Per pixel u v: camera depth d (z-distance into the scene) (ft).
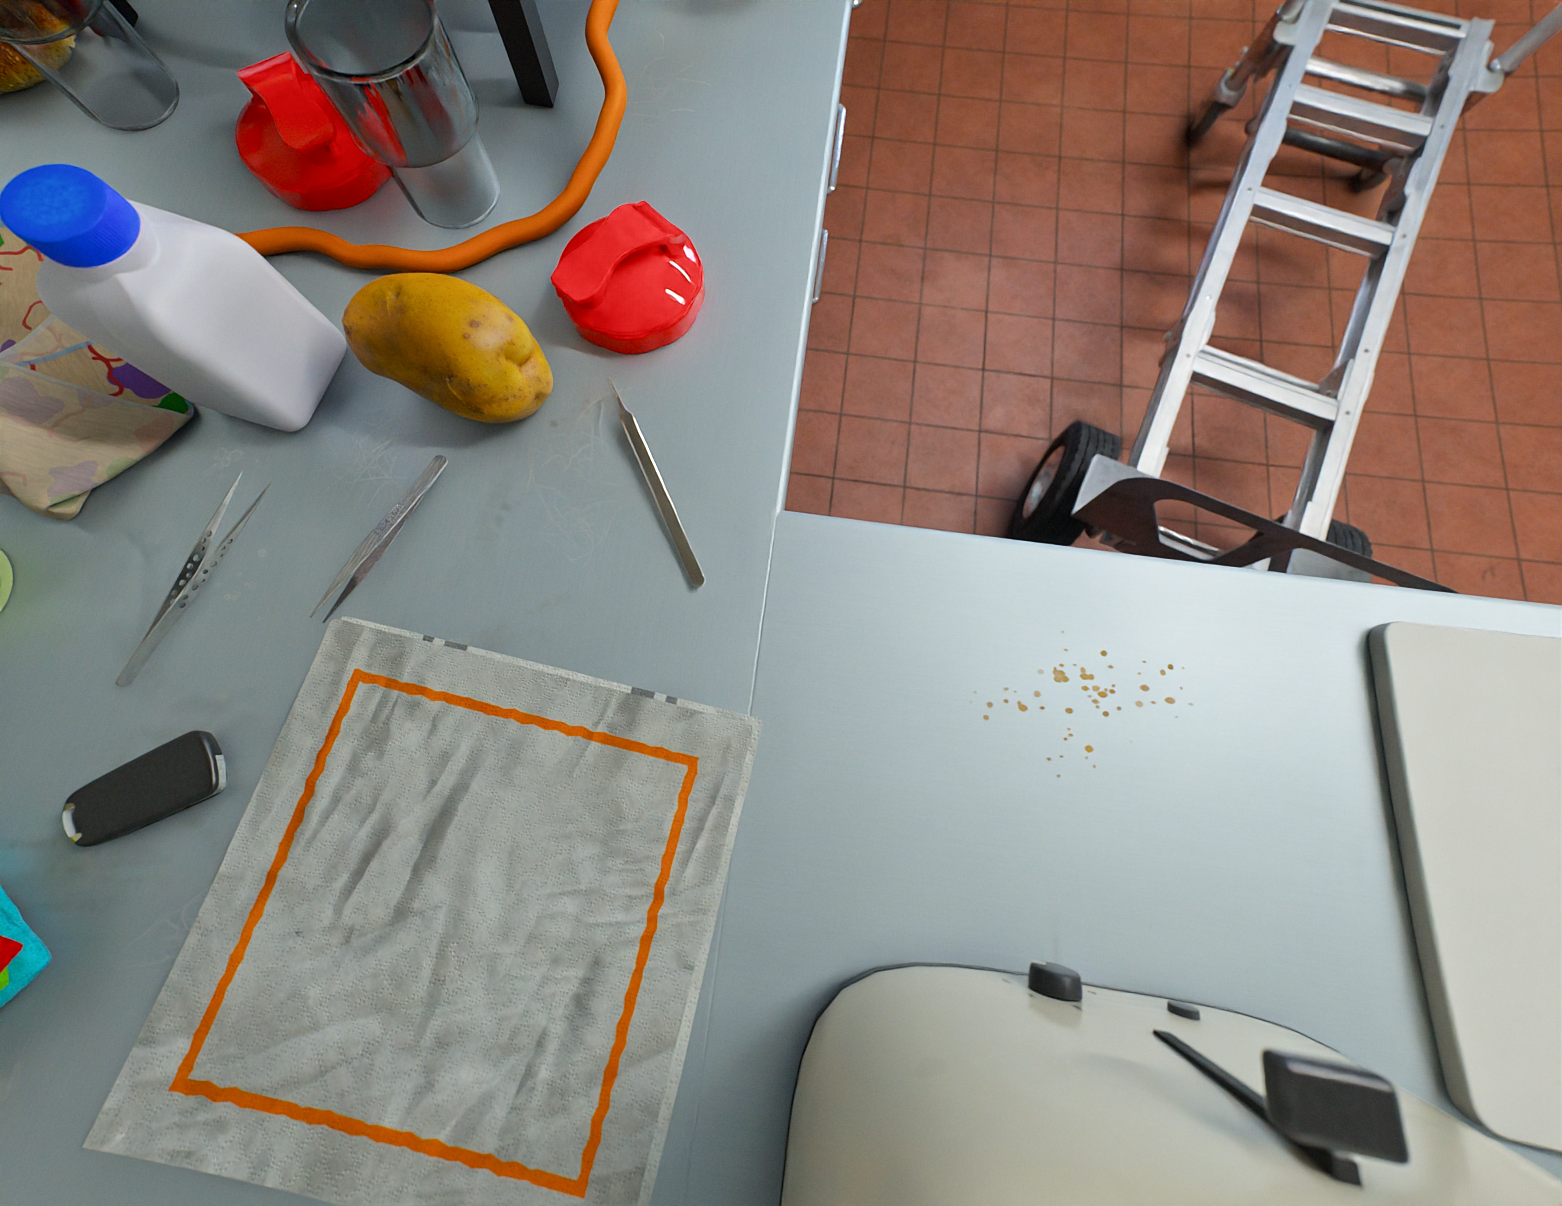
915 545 1.398
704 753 1.276
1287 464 4.679
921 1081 0.801
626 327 1.438
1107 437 3.884
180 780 1.216
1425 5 5.710
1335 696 1.328
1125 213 5.210
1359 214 5.212
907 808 1.263
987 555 1.395
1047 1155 0.661
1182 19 5.698
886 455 4.666
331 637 1.327
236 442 1.440
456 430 1.454
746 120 1.681
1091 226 5.177
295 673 1.316
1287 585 1.385
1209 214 5.211
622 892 1.212
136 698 1.301
